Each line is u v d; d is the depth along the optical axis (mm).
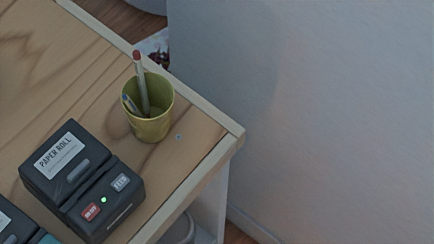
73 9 1228
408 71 1146
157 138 1118
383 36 1127
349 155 1450
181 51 1608
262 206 1928
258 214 1987
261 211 1957
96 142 1056
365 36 1156
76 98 1161
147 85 1110
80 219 1013
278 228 1964
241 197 1980
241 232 2117
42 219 1079
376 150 1371
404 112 1229
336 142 1448
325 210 1697
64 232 1072
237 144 1158
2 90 1165
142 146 1130
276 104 1499
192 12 1459
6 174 1107
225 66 1526
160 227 1084
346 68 1251
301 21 1241
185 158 1123
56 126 1141
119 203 1025
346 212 1634
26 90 1165
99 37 1207
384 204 1495
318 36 1240
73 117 1148
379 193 1477
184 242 1376
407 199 1421
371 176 1451
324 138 1468
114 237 1071
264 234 2024
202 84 1655
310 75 1340
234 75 1528
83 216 1012
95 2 2426
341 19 1166
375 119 1301
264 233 2019
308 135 1502
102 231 1031
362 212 1583
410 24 1067
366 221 1601
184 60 1629
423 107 1185
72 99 1160
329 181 1583
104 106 1156
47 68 1182
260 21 1323
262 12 1299
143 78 1072
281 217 1897
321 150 1510
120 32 2380
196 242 1438
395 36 1108
